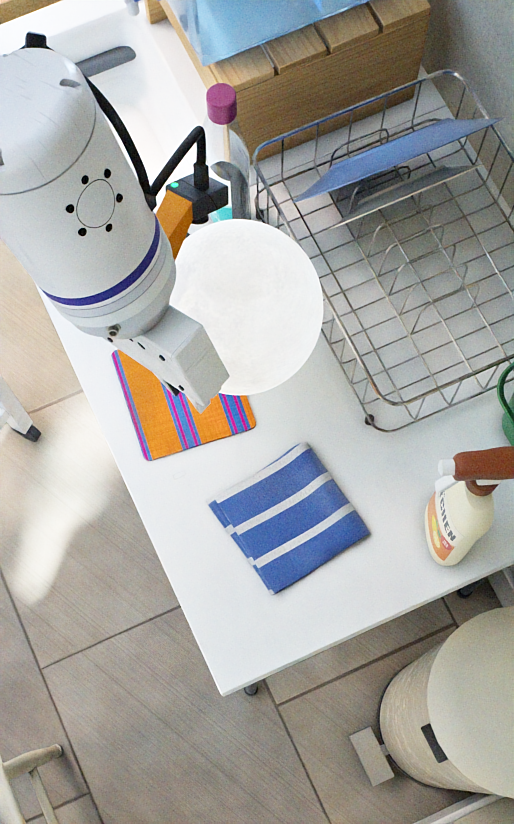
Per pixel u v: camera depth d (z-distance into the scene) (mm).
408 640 1908
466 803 1748
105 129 515
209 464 1080
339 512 1048
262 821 1826
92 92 537
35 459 2026
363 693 1883
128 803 1842
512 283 1127
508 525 1052
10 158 479
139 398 1099
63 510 1996
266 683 1895
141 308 608
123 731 1876
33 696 1899
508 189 1193
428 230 1131
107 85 1335
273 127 1127
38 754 1703
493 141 1177
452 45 1170
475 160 1144
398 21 1048
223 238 912
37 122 479
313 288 943
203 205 636
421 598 1034
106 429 1094
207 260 905
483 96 1153
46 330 2104
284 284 910
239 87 1036
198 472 1078
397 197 973
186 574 1048
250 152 1152
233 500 1060
